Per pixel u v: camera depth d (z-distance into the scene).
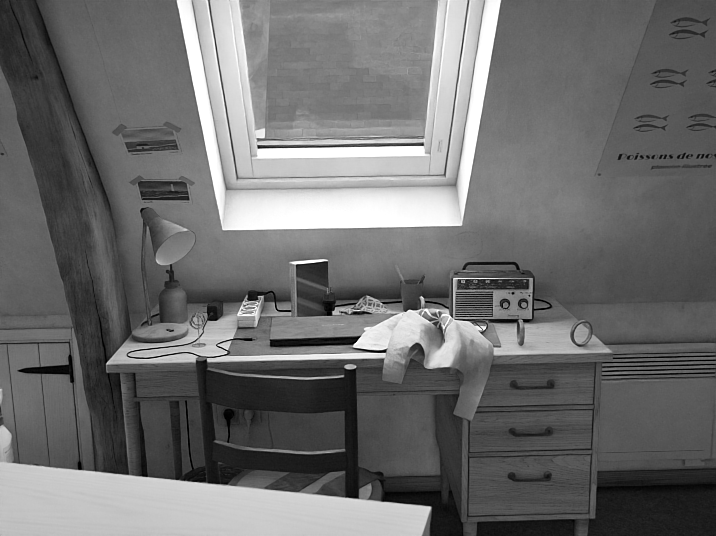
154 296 2.795
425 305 2.478
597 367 2.209
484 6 2.079
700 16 1.929
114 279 2.446
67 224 2.221
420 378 2.202
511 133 2.222
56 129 2.031
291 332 2.317
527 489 2.275
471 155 2.323
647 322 2.932
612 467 3.039
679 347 2.875
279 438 2.983
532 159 2.306
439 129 2.440
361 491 2.052
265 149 2.539
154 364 2.149
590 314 2.920
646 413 2.917
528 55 2.009
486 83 2.077
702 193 2.446
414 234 2.564
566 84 2.088
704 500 2.931
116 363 2.148
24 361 2.900
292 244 2.586
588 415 2.236
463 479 2.264
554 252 2.661
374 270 2.711
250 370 2.186
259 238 2.557
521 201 2.451
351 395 1.748
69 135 2.062
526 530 2.746
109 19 1.889
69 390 2.926
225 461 1.838
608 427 2.924
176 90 2.066
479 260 2.684
